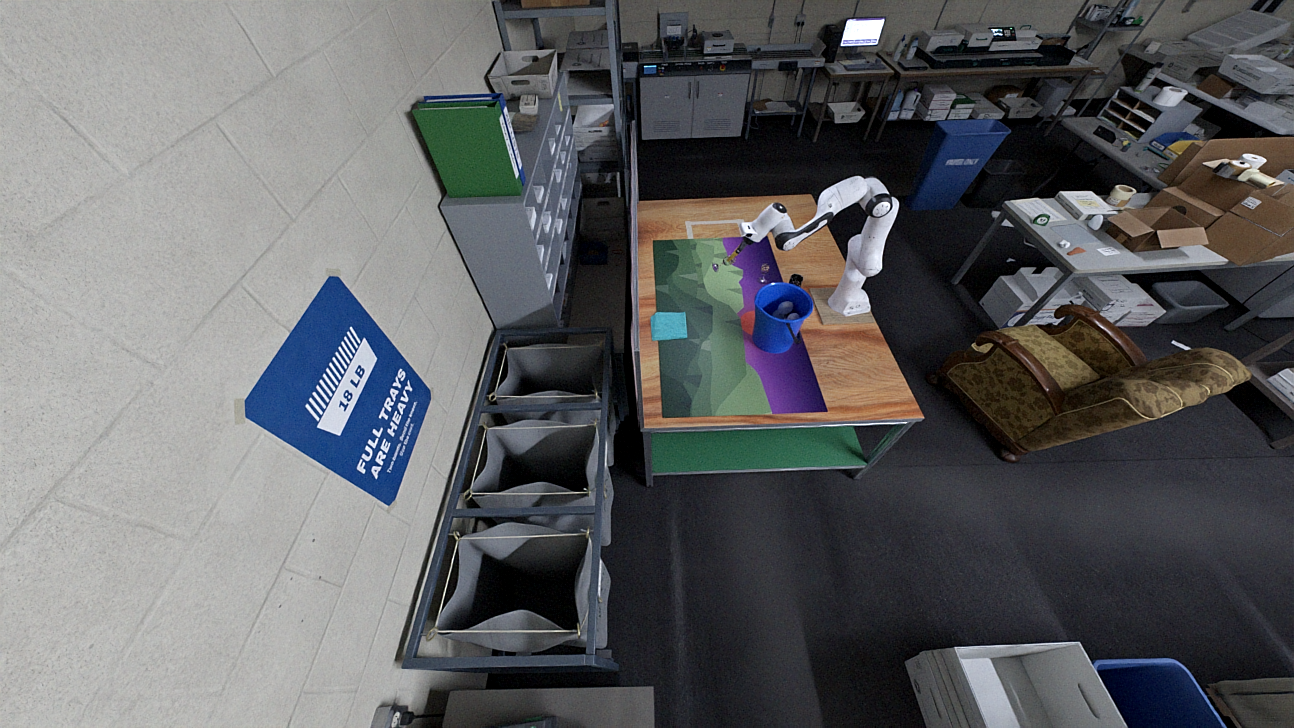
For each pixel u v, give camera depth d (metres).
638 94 5.272
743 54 4.565
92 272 0.567
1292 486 2.370
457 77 1.696
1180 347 3.007
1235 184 2.428
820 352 2.107
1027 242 3.800
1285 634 1.946
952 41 4.526
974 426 2.658
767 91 5.269
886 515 2.330
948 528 2.278
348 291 1.047
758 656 1.948
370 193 1.142
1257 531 2.227
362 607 1.065
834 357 2.085
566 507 1.423
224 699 0.722
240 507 0.760
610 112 2.882
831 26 4.615
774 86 5.225
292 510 0.868
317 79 0.968
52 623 0.520
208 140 0.722
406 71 1.332
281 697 0.831
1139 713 1.719
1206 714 1.520
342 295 1.026
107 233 0.584
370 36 1.161
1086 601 2.049
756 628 2.016
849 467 2.306
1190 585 2.080
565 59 2.512
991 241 3.823
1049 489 2.396
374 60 1.175
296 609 0.871
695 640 1.993
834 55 4.656
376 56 1.184
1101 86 4.862
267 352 0.822
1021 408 2.330
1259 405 2.698
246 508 0.771
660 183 4.614
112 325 0.586
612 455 2.306
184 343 0.676
